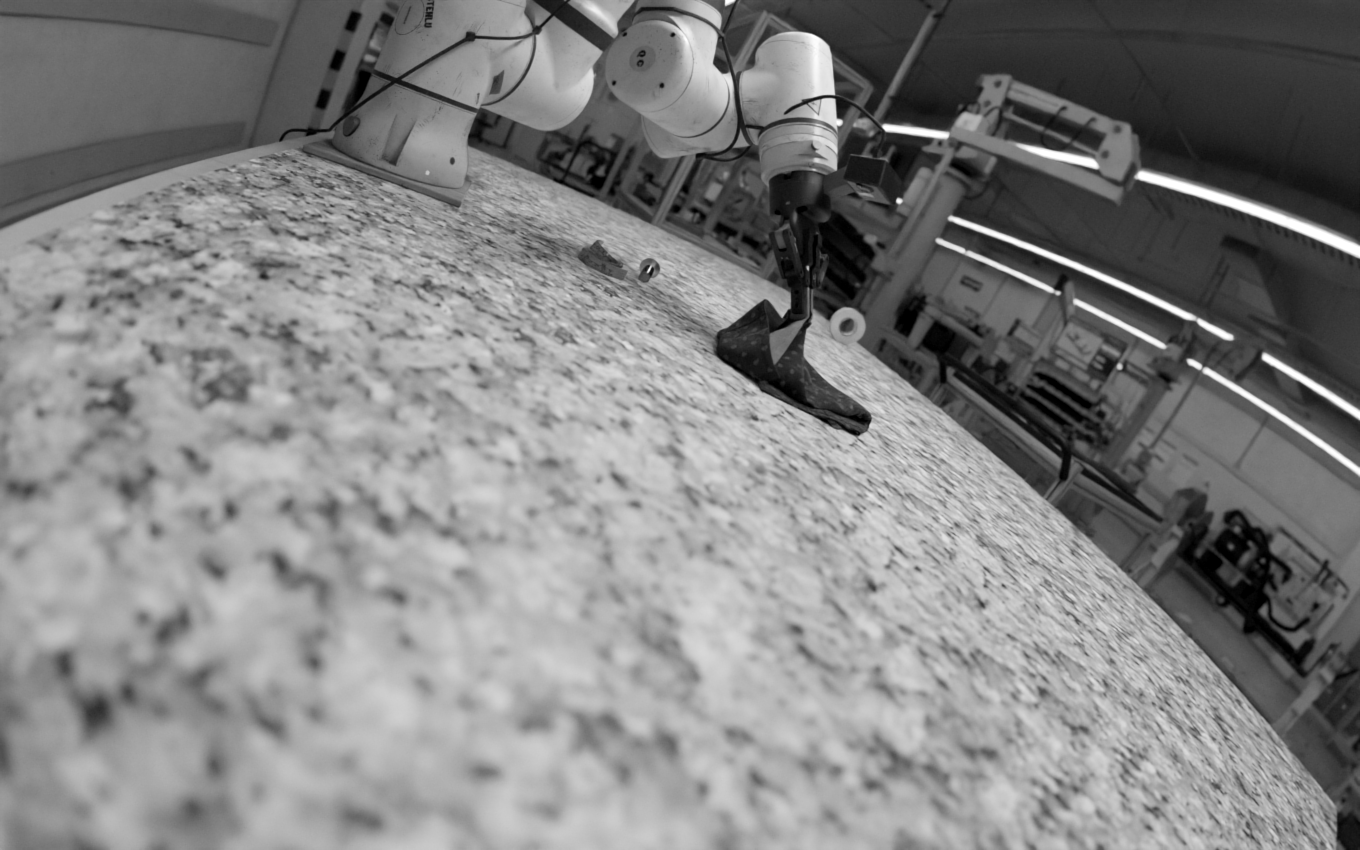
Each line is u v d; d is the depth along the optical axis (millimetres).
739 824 149
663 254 1181
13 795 56
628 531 261
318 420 217
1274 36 2225
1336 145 2503
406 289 380
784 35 621
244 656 121
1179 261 7467
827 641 255
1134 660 434
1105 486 1245
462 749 133
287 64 2984
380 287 362
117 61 1477
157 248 256
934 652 289
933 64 7091
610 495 281
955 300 15776
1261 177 3493
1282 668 5661
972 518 569
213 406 189
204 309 236
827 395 676
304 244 362
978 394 1503
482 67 655
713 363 592
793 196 631
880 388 1026
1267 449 7243
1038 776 224
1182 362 5545
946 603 352
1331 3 1541
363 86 5065
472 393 302
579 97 843
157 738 90
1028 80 5790
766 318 613
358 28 3081
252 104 2930
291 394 221
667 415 407
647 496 297
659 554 257
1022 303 13539
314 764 109
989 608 379
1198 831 221
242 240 319
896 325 6950
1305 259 3399
